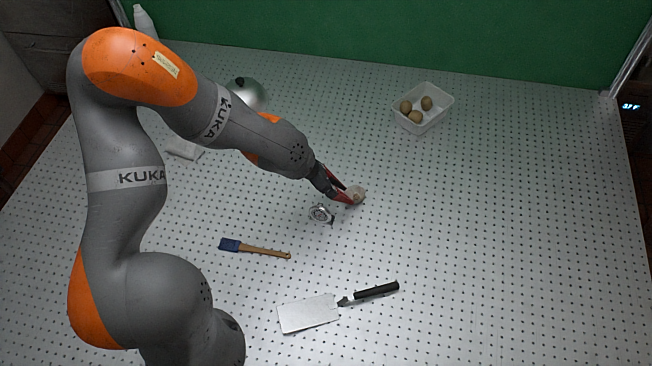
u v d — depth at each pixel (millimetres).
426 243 1289
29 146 2542
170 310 770
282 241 1307
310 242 1303
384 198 1381
